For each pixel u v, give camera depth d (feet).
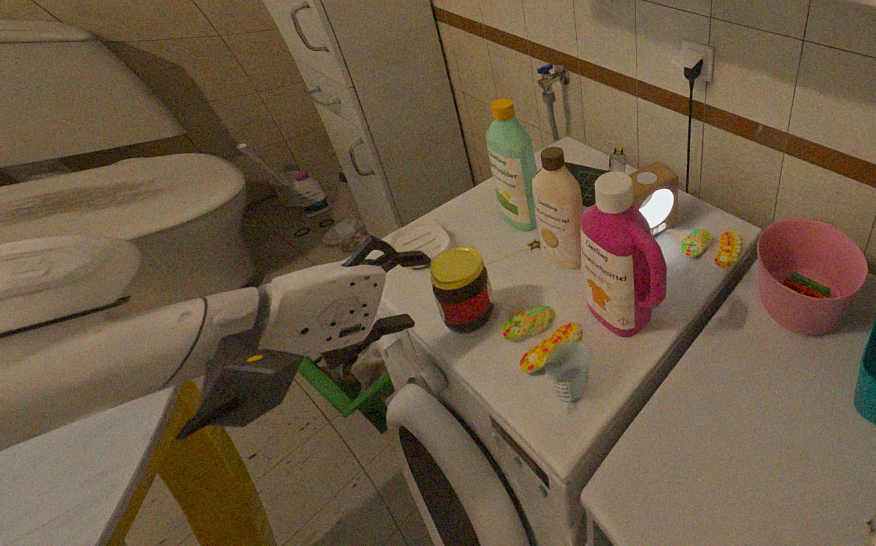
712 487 2.032
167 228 5.218
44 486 2.784
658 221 3.234
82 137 6.126
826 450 2.166
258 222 7.208
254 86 7.090
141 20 6.362
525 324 2.591
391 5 4.854
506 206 3.212
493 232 3.238
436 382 2.574
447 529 3.460
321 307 2.019
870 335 2.289
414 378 3.281
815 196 3.286
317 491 4.574
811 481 2.069
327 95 5.204
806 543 1.923
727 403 2.317
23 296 1.731
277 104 7.333
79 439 2.897
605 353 2.516
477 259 2.487
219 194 5.531
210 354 1.832
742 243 3.168
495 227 3.279
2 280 1.728
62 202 5.518
